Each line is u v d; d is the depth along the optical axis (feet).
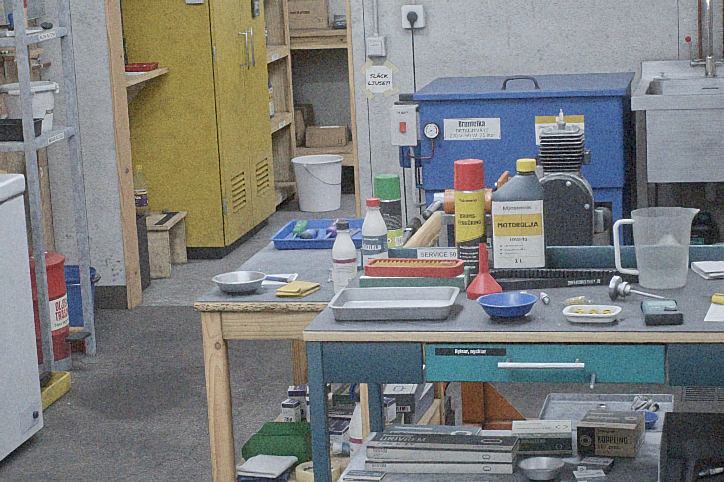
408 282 12.096
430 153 21.341
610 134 20.857
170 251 27.437
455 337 11.026
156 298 25.218
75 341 21.375
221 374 13.480
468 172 12.346
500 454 11.974
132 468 17.829
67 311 21.646
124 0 27.123
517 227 12.337
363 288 11.840
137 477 17.547
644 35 22.496
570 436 12.354
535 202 12.293
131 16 27.150
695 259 12.397
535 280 12.002
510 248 12.372
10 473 17.870
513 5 22.758
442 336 11.042
